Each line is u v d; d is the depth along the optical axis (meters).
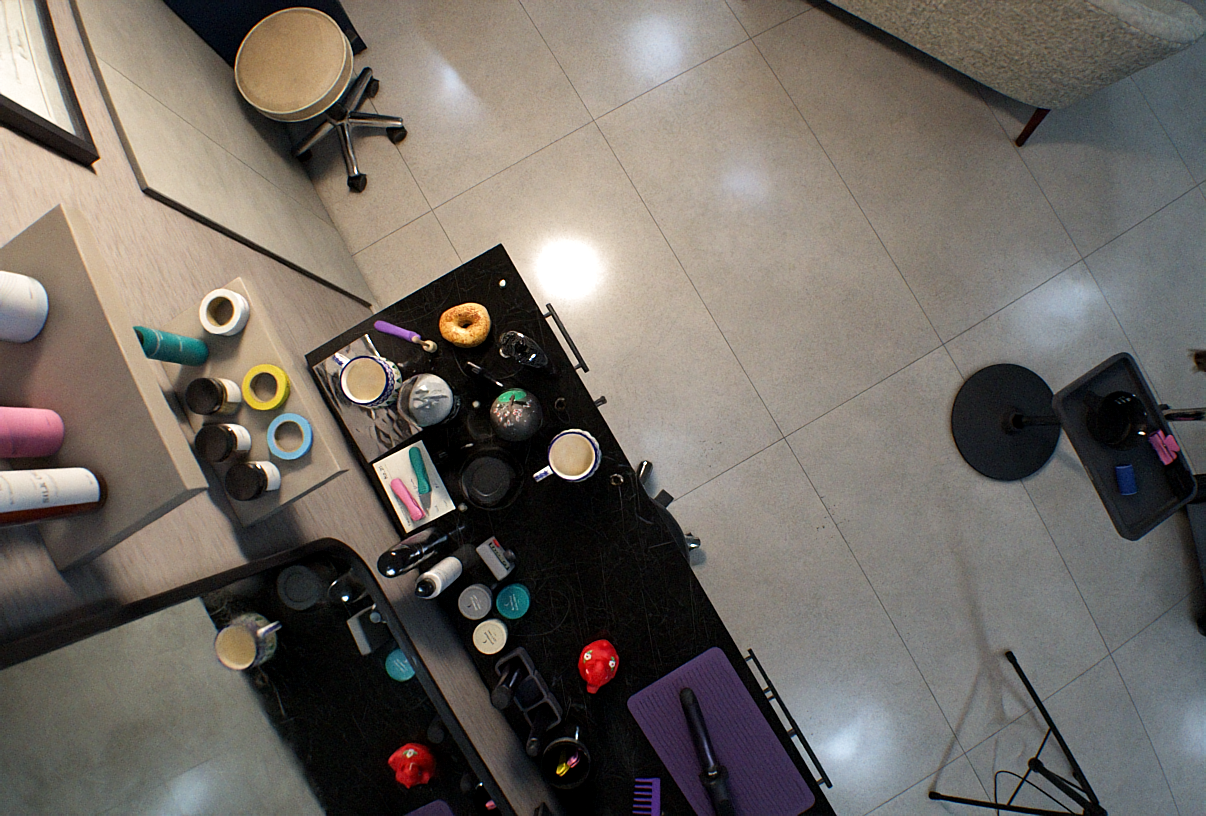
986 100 2.113
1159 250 2.087
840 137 2.104
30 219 0.681
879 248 2.084
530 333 1.262
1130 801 1.985
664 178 2.095
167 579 0.627
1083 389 1.373
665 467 2.046
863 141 2.103
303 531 0.938
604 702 1.225
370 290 2.074
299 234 1.665
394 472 1.247
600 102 2.108
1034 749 1.998
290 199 1.751
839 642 2.018
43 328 0.512
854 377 2.062
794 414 2.055
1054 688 2.009
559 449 1.239
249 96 1.643
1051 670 2.012
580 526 1.243
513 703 1.225
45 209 0.718
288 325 1.304
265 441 0.806
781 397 2.058
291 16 1.645
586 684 1.227
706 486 2.043
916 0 1.674
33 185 0.712
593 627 1.233
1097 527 2.037
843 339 2.068
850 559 2.031
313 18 1.646
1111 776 1.991
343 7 2.127
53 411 0.506
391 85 2.111
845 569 2.030
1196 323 2.074
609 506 1.245
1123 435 1.350
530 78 2.112
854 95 2.112
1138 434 1.322
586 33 2.121
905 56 2.120
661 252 2.082
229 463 0.805
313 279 1.616
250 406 0.809
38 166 0.738
